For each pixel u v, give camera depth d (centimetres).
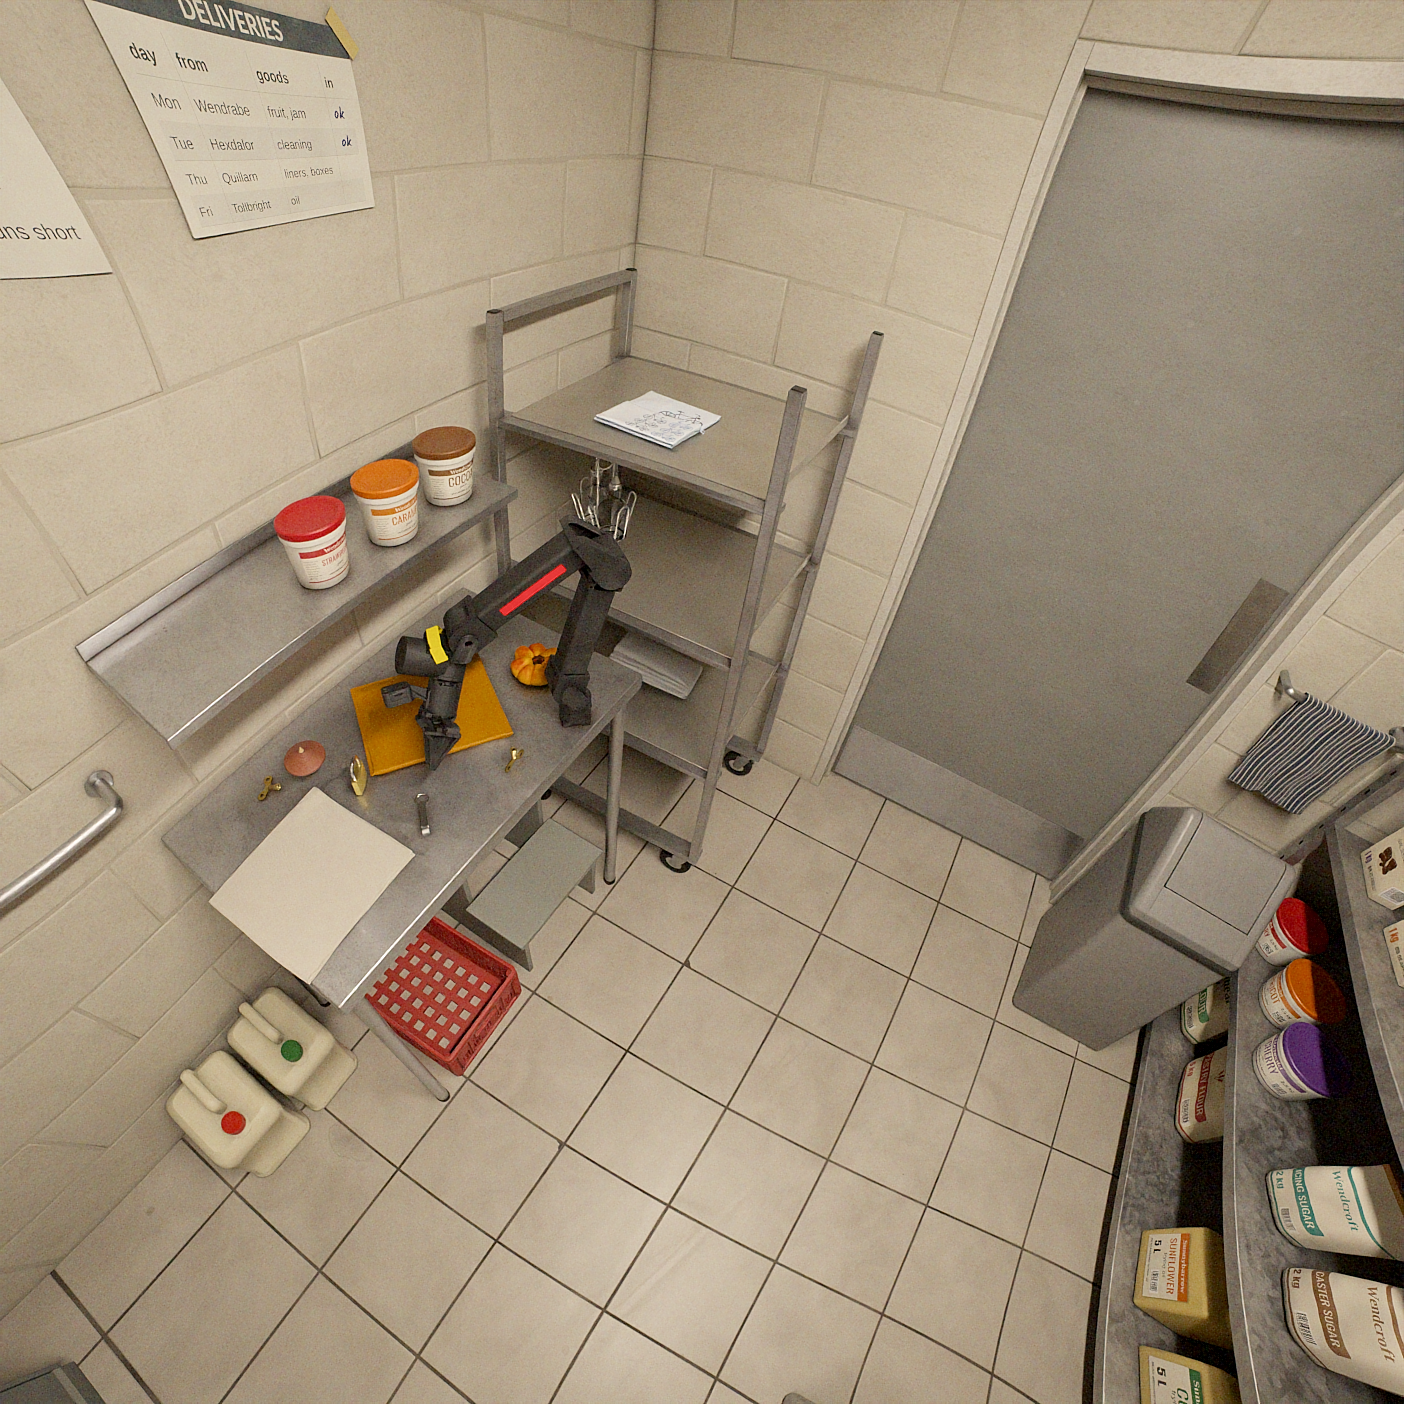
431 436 108.4
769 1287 136.6
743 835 224.5
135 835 99.7
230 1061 131.5
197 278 71.2
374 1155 144.7
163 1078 124.7
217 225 69.6
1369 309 95.1
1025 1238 147.0
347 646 133.1
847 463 152.0
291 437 97.5
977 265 117.5
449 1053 152.7
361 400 106.4
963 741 207.9
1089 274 113.7
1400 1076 96.4
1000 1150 163.1
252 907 98.9
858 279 131.3
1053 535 154.4
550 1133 156.6
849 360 144.7
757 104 114.5
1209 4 80.8
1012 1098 173.6
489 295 119.2
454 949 184.0
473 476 120.1
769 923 204.7
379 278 95.6
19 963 87.0
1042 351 128.9
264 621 89.6
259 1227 128.3
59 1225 114.6
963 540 167.9
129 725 91.5
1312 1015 129.5
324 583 94.5
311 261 83.5
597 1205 146.0
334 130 75.5
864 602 185.2
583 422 129.8
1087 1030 179.8
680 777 236.8
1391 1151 121.9
